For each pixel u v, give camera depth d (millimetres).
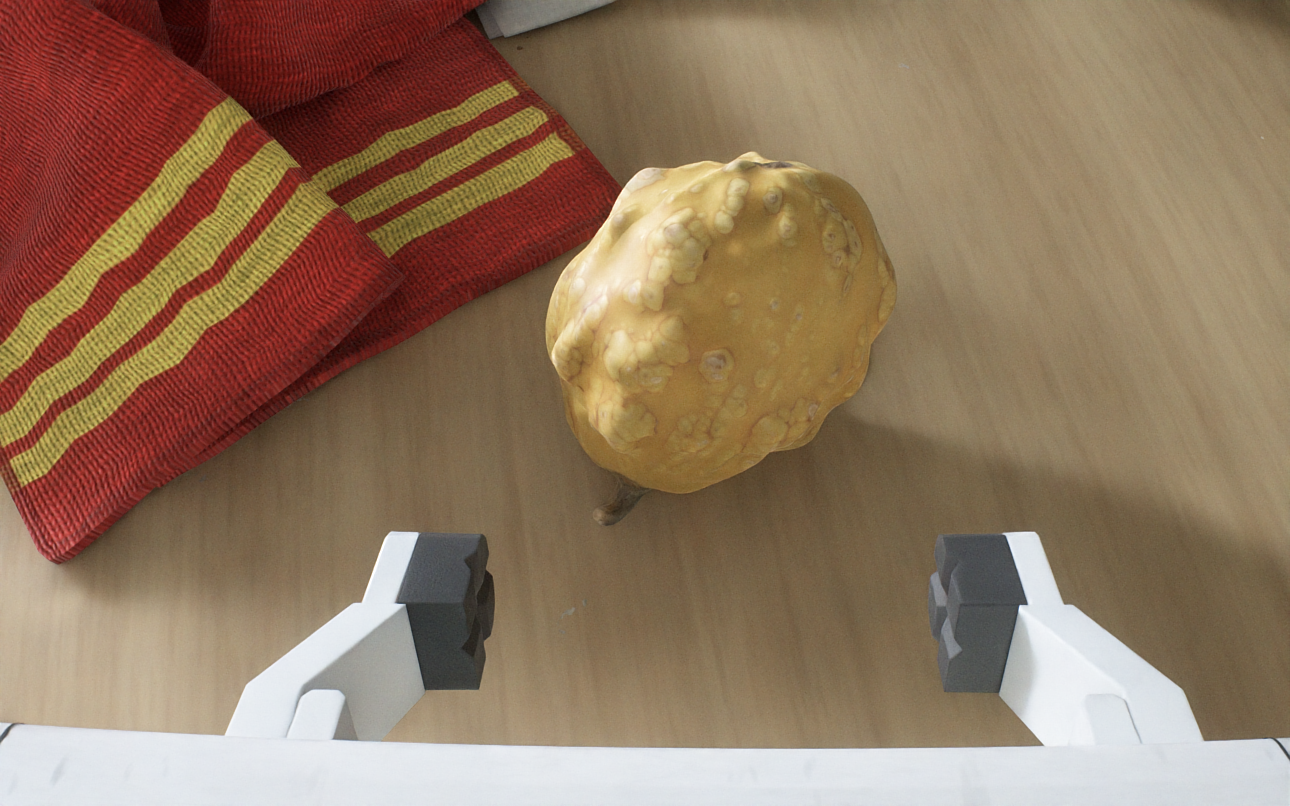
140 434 253
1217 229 277
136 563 248
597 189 290
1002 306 269
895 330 267
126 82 249
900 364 262
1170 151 292
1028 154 293
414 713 227
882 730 219
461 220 287
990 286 272
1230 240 275
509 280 280
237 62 289
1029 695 151
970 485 245
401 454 258
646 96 312
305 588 242
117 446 252
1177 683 219
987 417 254
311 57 303
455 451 258
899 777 115
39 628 241
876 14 325
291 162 264
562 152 295
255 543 249
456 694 228
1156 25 317
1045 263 275
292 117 312
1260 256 272
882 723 220
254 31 289
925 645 227
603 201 288
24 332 266
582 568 241
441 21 320
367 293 259
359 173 299
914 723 219
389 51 314
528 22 326
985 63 312
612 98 313
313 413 265
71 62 248
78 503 250
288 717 134
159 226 263
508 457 256
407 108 310
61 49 246
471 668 160
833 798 113
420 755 121
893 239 281
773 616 233
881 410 256
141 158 257
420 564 159
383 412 264
